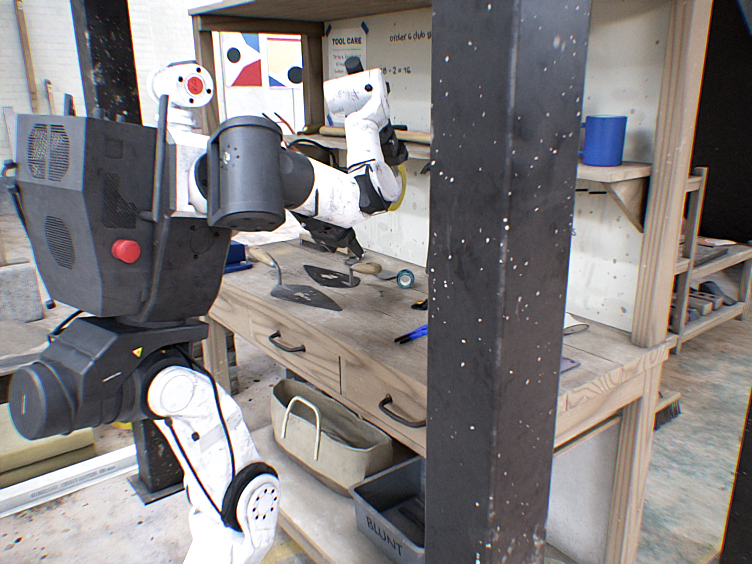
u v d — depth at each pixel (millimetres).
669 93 1192
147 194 932
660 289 1302
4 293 3507
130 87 1875
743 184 3917
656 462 2423
